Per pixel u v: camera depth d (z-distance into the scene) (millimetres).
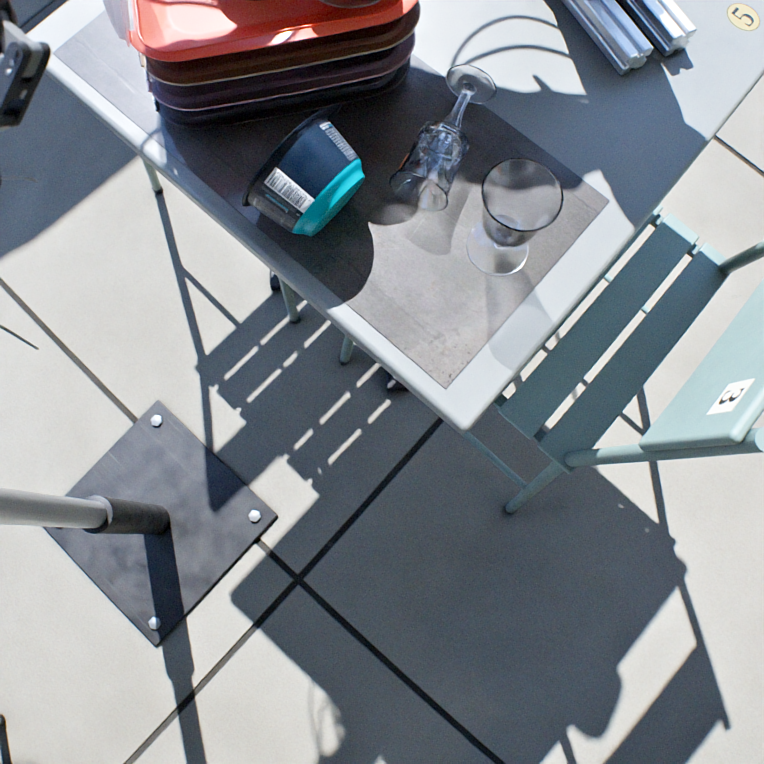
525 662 1184
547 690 1170
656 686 1170
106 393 1323
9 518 674
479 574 1228
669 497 1266
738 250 1410
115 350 1344
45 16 1582
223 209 617
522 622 1204
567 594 1217
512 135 639
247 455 1287
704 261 912
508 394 1322
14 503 677
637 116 647
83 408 1311
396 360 578
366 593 1218
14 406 1311
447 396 569
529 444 1295
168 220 1424
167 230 1417
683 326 885
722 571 1226
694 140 641
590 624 1202
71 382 1325
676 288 901
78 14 682
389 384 1302
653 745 1140
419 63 661
